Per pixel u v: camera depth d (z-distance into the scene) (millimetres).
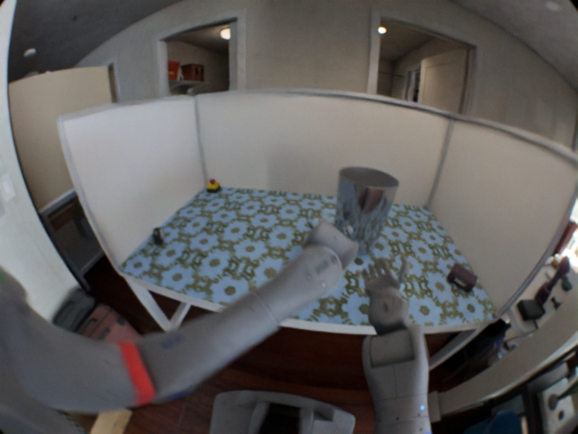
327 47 1159
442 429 467
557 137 775
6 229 317
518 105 884
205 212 1031
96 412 84
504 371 329
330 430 463
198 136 1127
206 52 2693
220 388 846
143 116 680
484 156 606
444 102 1412
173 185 981
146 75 1443
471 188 708
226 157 1198
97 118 464
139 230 767
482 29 675
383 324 286
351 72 1228
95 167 505
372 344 267
